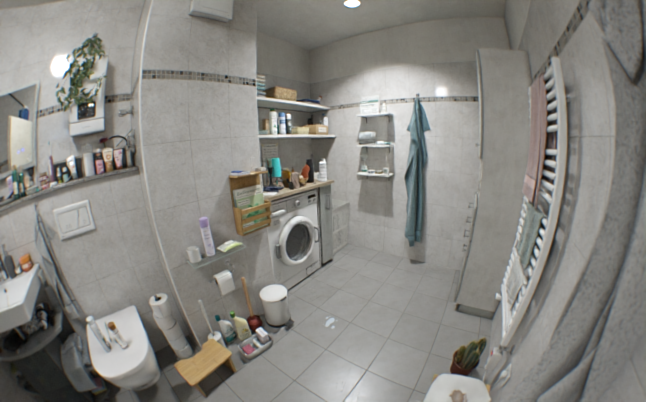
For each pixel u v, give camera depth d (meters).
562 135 0.442
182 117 0.963
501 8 1.017
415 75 1.841
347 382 1.014
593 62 0.193
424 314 1.499
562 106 0.414
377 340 1.312
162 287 1.148
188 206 1.070
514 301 0.737
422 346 1.207
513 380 0.492
